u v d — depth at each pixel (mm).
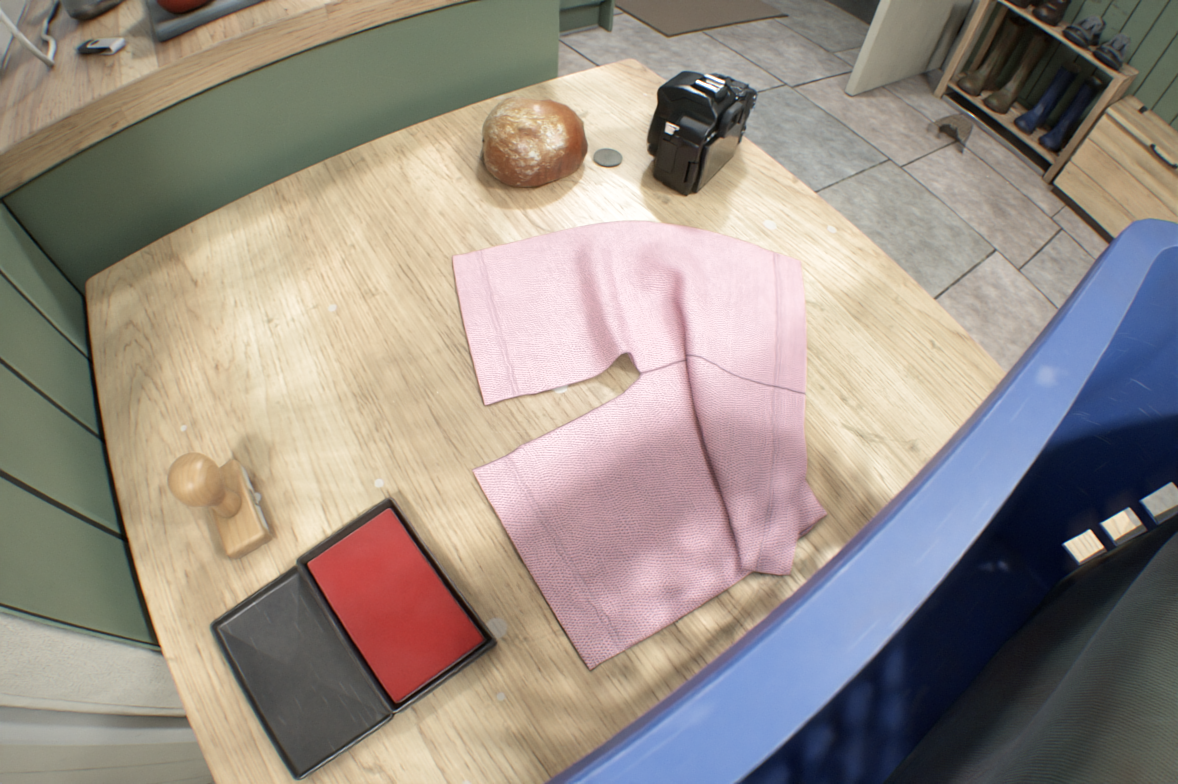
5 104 356
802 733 286
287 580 319
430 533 343
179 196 469
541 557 337
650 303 437
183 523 334
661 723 89
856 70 1928
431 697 294
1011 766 130
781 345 423
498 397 390
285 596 314
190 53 374
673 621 321
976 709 230
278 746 267
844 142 1848
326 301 429
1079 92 1689
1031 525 322
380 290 436
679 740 87
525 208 488
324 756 270
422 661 292
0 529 221
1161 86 1454
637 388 398
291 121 488
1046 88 1897
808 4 2540
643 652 313
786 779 273
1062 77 1706
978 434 120
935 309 457
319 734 276
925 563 104
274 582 313
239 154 479
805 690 92
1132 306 197
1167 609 126
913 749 271
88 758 404
